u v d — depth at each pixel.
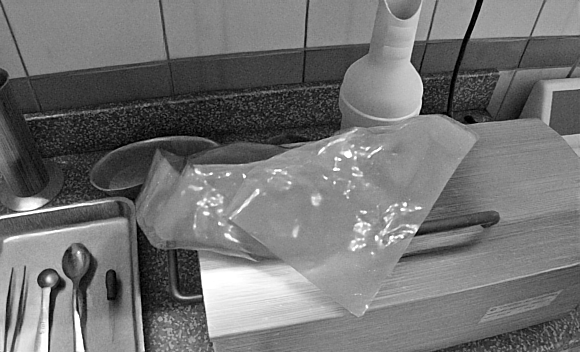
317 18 0.678
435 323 0.441
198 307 0.567
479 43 0.769
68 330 0.535
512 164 0.487
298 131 0.791
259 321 0.367
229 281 0.383
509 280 0.402
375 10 0.687
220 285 0.380
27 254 0.603
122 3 0.599
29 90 0.658
